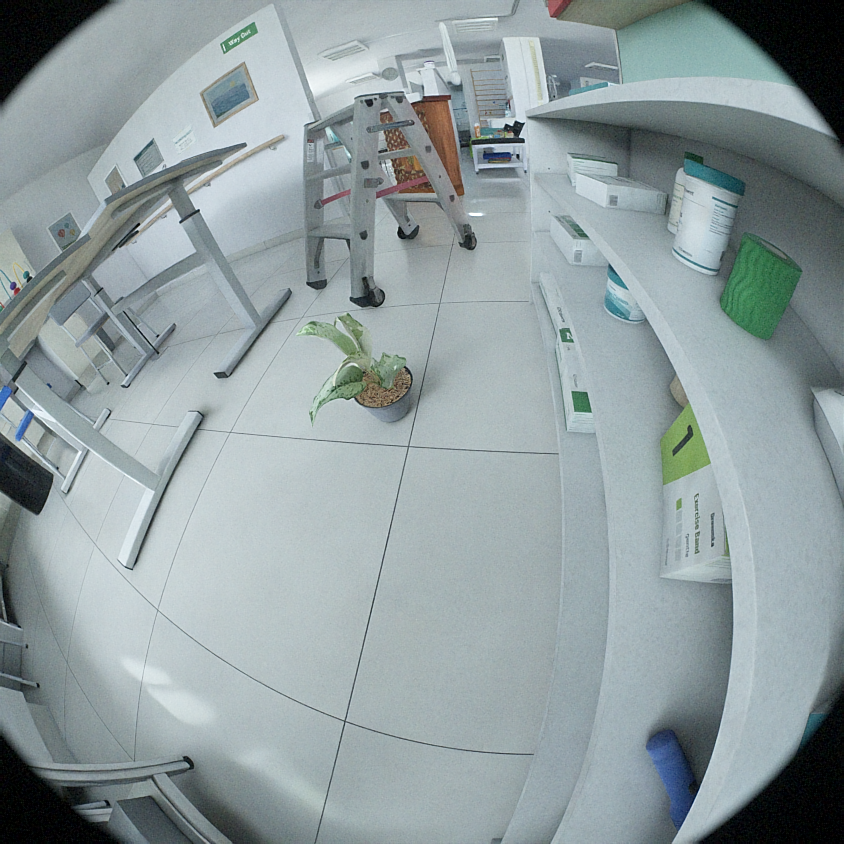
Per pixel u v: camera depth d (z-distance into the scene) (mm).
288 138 1437
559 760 188
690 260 191
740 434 98
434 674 380
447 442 656
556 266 549
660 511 233
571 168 403
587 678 262
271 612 492
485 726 302
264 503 658
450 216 1104
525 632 393
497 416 668
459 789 225
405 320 979
